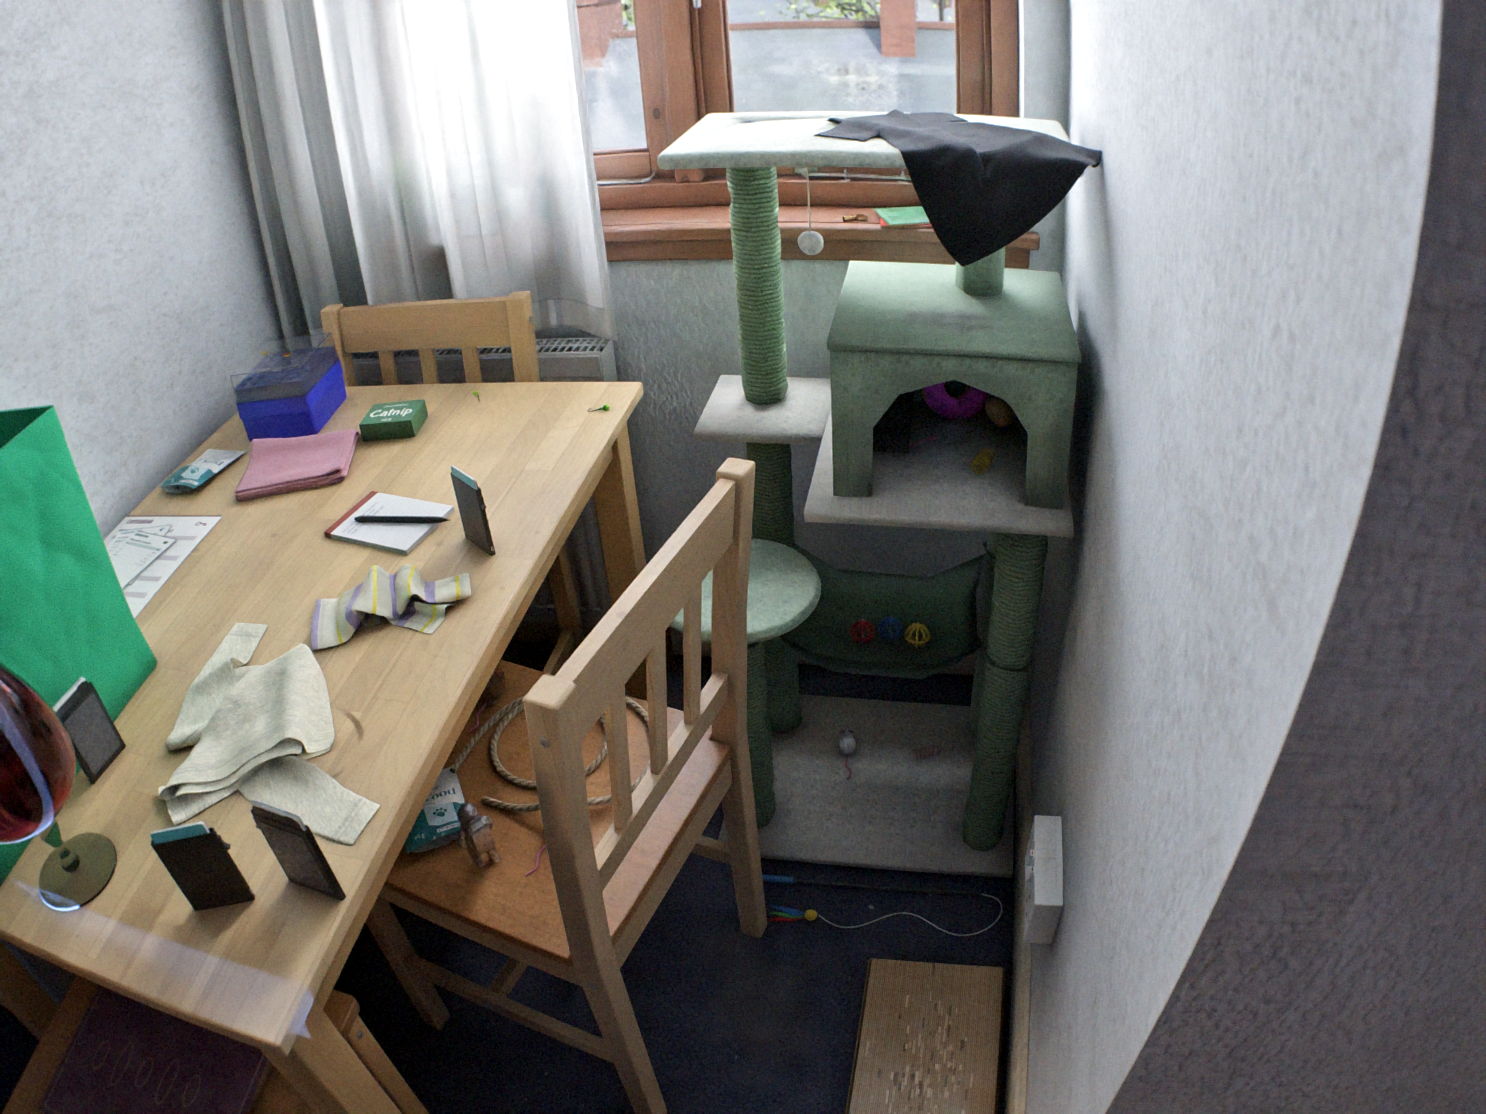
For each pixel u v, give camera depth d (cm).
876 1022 142.3
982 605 172.8
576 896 98.4
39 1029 106.9
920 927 159.5
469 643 107.6
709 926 163.0
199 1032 96.8
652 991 153.2
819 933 160.3
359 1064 85.0
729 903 166.6
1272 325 50.1
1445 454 35.4
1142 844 77.3
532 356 165.2
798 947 158.4
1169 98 71.4
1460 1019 59.3
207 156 146.4
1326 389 42.1
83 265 122.7
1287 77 43.1
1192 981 59.9
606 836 106.4
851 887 166.9
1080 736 117.3
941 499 129.7
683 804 126.0
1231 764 55.4
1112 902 86.3
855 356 118.9
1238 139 53.7
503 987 133.0
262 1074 93.1
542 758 86.0
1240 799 52.7
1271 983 59.0
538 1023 127.8
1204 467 66.2
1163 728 74.5
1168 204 75.3
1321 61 37.8
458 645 107.5
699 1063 142.2
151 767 94.0
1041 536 129.8
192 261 148.3
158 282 140.6
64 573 91.0
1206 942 57.1
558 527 126.2
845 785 183.5
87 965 73.3
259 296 168.9
